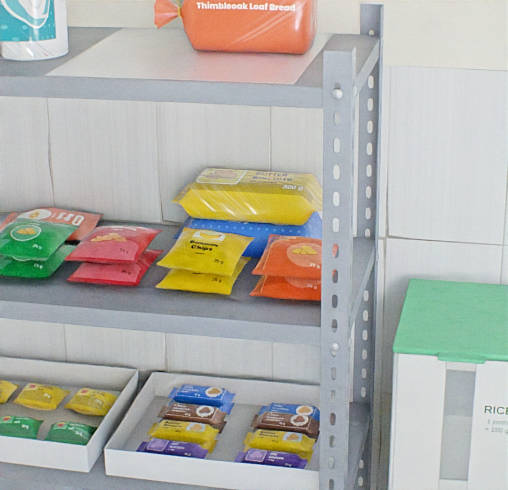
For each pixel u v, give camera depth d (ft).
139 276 6.033
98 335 7.301
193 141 6.716
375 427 7.125
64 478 6.302
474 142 6.377
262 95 5.245
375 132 6.460
